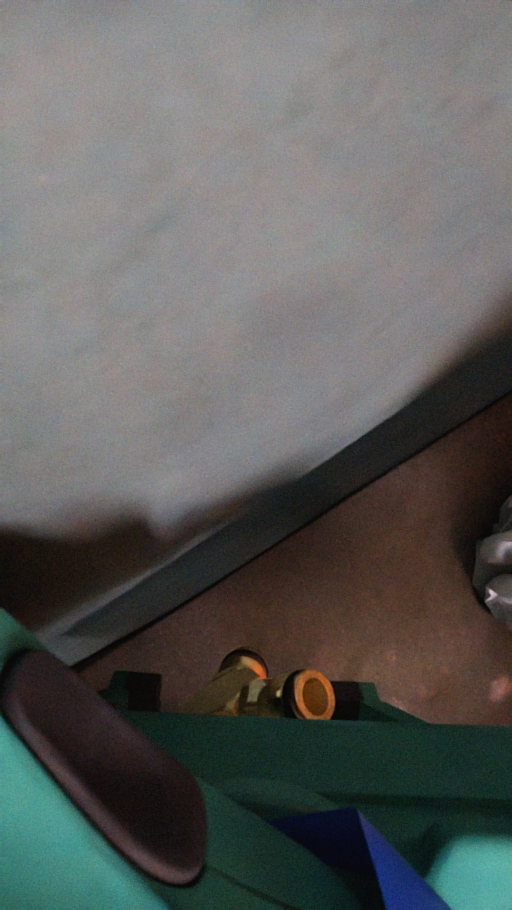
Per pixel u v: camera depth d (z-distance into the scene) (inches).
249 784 6.13
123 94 2.08
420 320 7.64
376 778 7.36
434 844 5.88
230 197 2.98
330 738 8.05
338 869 4.48
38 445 4.32
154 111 2.22
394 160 3.59
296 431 9.53
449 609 13.85
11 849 3.29
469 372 16.28
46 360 3.35
